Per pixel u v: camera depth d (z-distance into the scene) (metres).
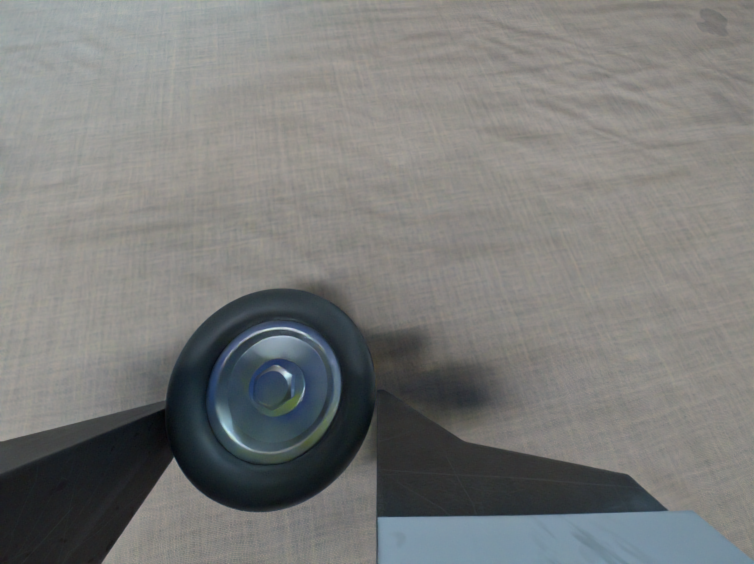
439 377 0.119
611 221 0.148
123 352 0.118
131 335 0.121
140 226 0.138
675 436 0.115
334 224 0.142
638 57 0.194
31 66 0.172
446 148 0.160
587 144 0.165
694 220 0.150
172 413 0.072
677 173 0.161
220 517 0.101
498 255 0.139
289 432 0.078
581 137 0.167
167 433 0.071
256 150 0.155
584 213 0.149
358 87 0.174
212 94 0.168
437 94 0.174
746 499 0.108
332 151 0.157
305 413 0.080
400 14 0.200
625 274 0.138
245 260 0.134
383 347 0.123
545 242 0.142
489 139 0.164
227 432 0.075
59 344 0.118
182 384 0.074
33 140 0.153
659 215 0.150
